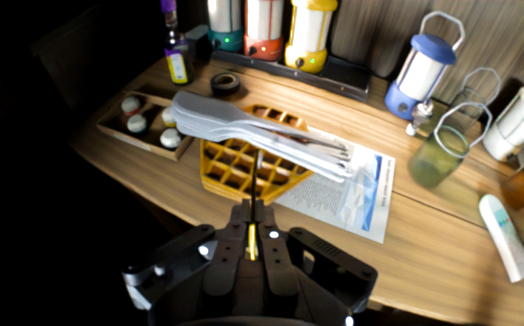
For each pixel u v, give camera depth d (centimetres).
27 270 77.9
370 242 30.1
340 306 8.4
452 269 27.5
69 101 72.8
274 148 32.8
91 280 83.5
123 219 103.6
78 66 70.7
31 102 123.1
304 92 48.8
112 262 90.3
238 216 15.9
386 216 32.4
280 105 45.6
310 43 45.0
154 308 7.5
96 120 40.5
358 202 33.6
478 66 44.1
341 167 30.9
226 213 31.4
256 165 18.3
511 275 25.3
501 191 36.7
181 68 43.6
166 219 73.5
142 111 42.1
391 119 46.0
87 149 36.0
